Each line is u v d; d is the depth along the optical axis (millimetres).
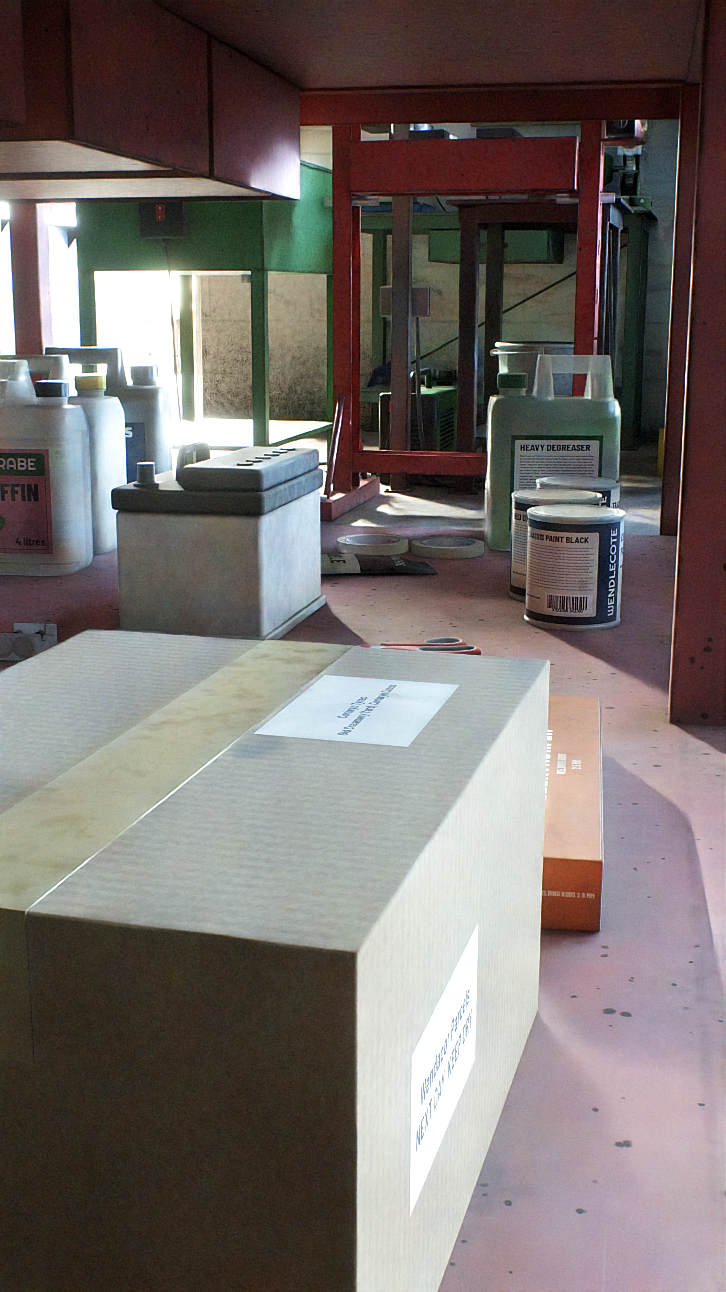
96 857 476
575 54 1931
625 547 2198
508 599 1824
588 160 3639
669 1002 787
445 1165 554
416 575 1978
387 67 2048
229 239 3678
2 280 6779
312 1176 427
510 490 2133
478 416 6199
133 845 486
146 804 524
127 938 426
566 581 1643
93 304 3818
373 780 552
